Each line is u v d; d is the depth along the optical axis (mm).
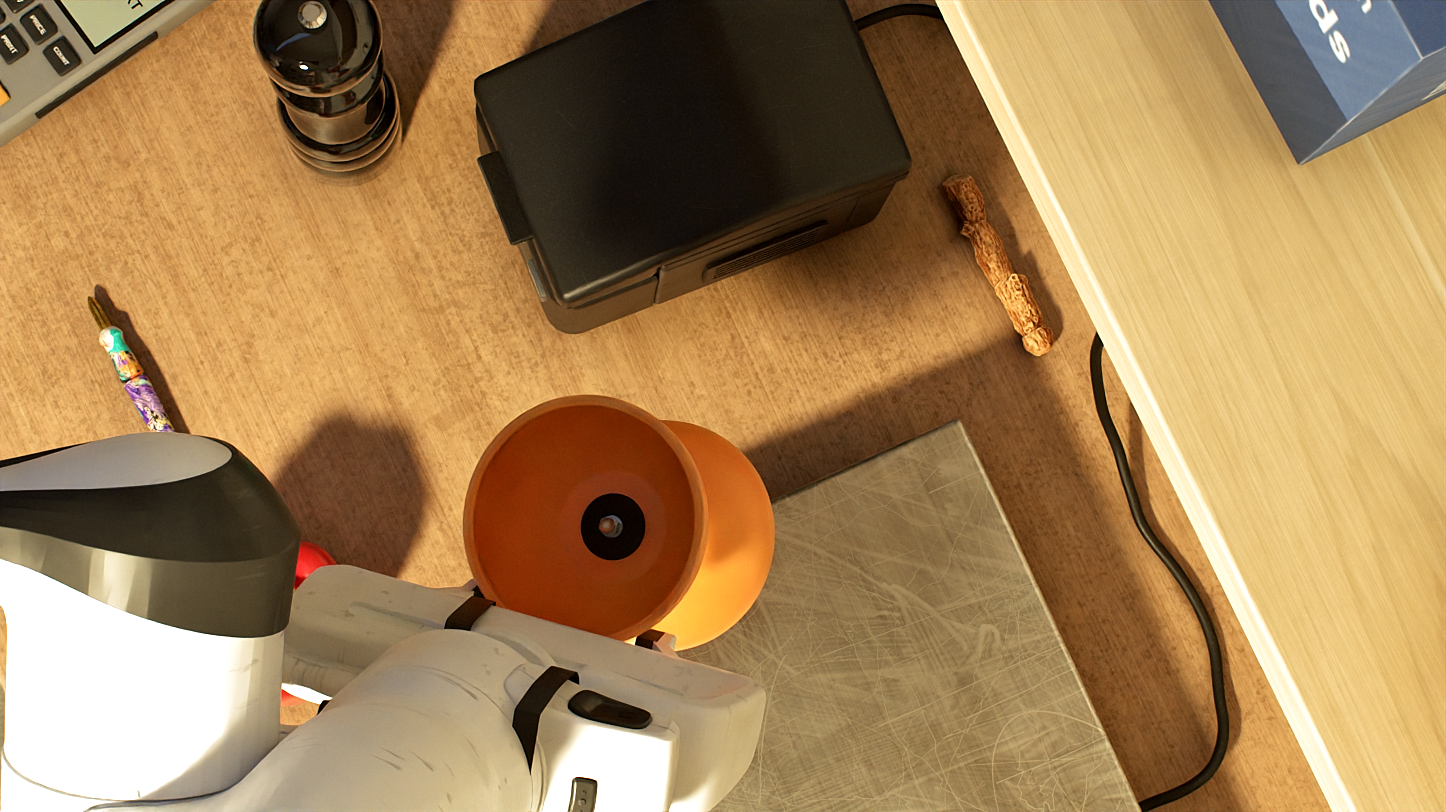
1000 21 841
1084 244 831
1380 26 736
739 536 1199
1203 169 837
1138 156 837
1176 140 838
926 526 1378
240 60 1456
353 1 1260
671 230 1328
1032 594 1376
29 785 896
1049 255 1470
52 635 877
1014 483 1448
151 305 1431
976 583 1375
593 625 1144
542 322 1444
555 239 1337
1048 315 1465
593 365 1442
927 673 1366
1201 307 830
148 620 872
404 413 1431
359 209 1447
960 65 1484
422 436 1429
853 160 1339
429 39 1465
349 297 1439
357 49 1259
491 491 1151
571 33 1472
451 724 928
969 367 1457
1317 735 811
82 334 1425
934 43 1485
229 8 1460
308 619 1049
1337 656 815
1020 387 1457
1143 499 1452
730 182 1324
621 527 1162
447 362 1437
